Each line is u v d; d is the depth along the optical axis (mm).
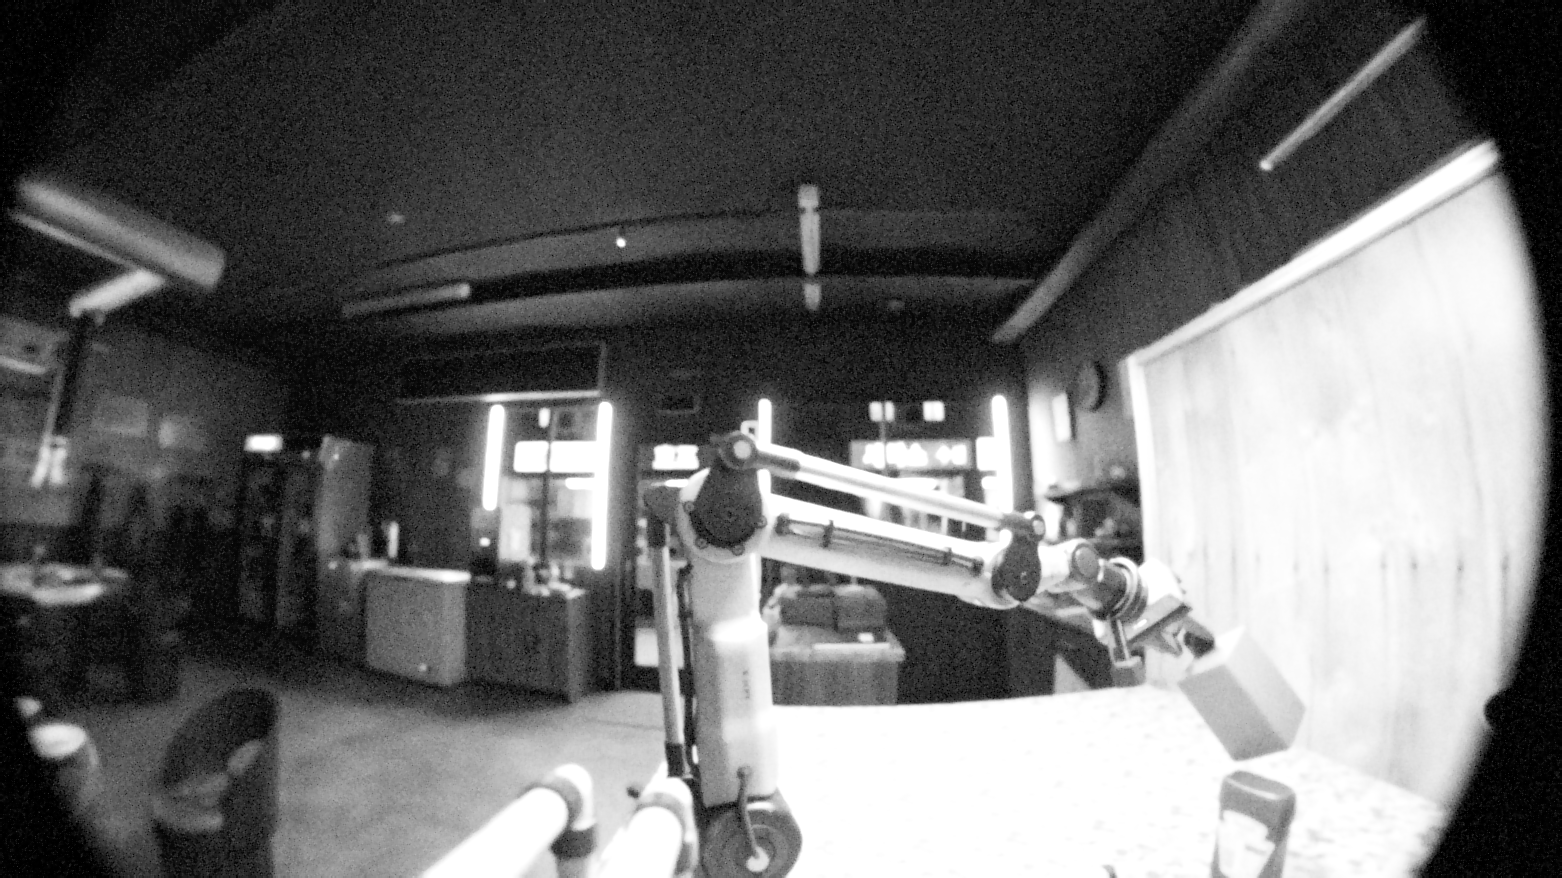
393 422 4196
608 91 1608
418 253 2620
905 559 374
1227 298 1487
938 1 1212
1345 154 885
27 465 1911
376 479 4115
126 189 1509
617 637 3636
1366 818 370
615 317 3756
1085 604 462
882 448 3703
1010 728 940
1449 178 344
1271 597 721
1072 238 2453
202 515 3346
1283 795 312
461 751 2245
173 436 3118
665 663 388
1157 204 1830
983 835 573
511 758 2266
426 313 3206
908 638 3392
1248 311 789
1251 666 390
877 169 2067
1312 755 553
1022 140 1780
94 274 2119
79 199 1128
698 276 3013
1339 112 873
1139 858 453
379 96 1448
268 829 917
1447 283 383
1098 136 1676
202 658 2604
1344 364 572
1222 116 1227
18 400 1848
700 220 2505
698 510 326
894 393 3715
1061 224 2338
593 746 2549
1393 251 459
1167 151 1455
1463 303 364
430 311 3180
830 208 2275
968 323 3744
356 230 2291
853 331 3834
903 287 3221
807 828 631
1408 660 426
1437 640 388
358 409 4283
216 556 3495
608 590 3692
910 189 2194
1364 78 723
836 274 2915
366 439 4208
